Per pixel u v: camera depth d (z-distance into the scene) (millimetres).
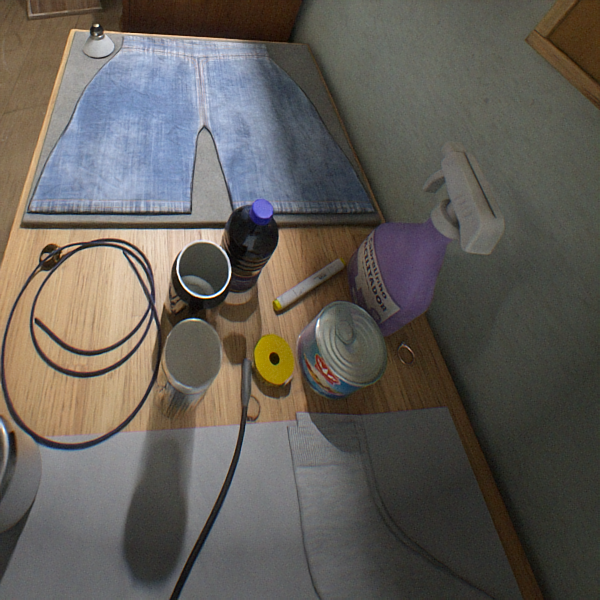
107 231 539
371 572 330
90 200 550
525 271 398
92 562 320
